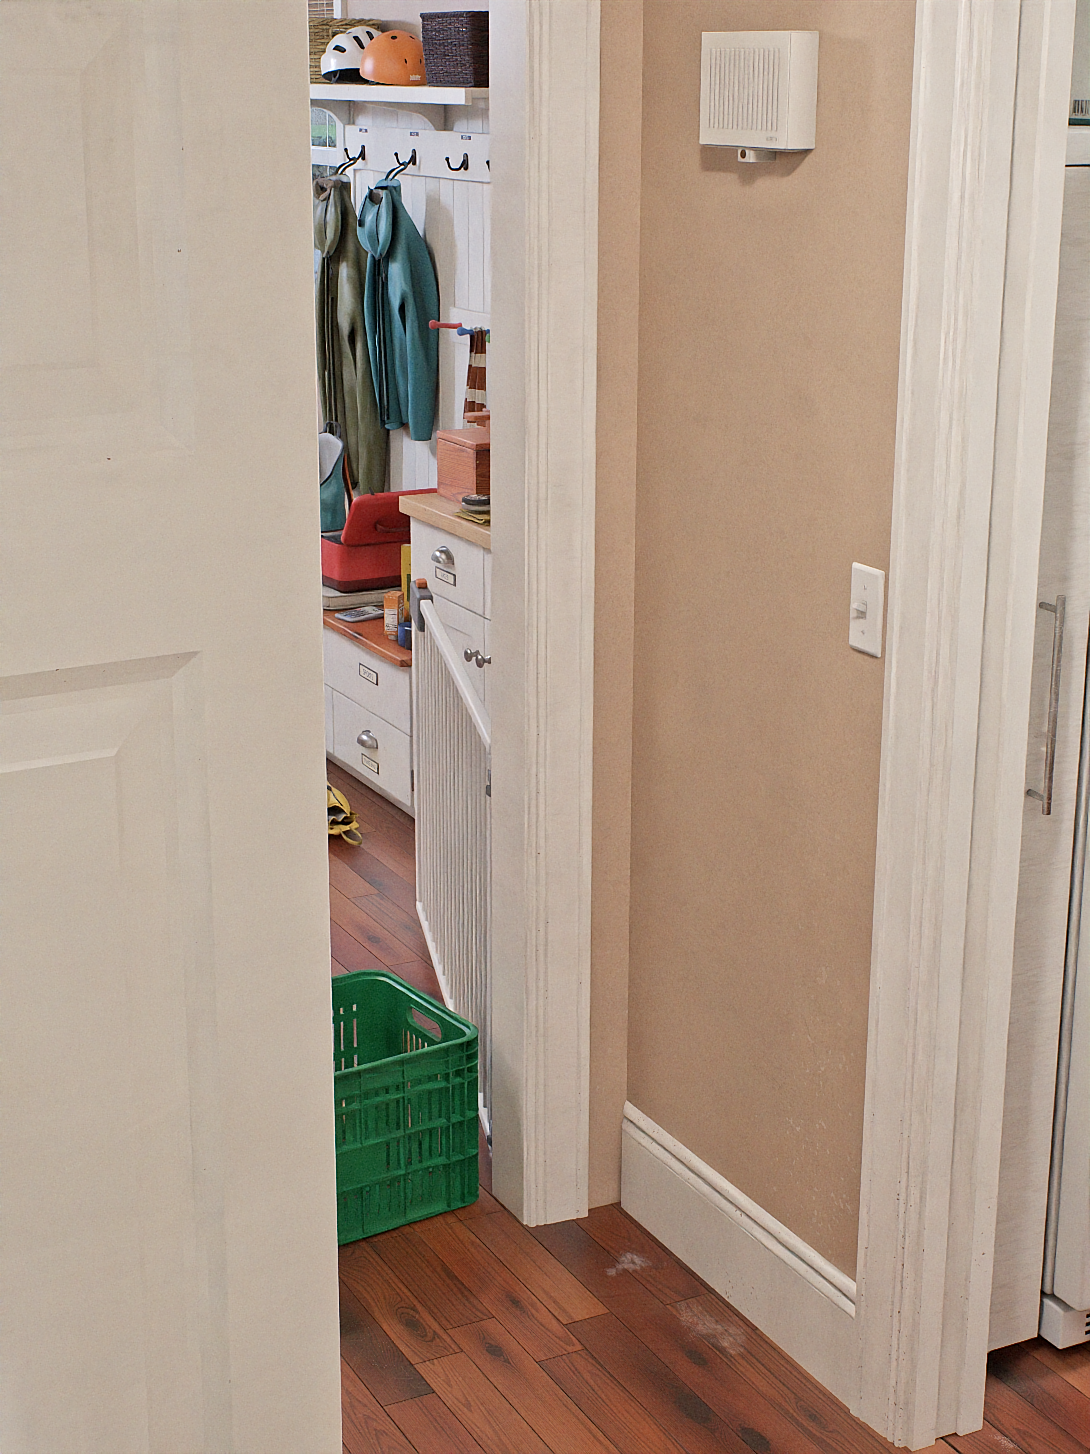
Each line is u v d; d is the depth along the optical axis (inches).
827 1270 128.85
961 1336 124.27
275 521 50.48
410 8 241.10
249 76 47.69
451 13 208.55
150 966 51.84
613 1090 148.79
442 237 240.01
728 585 129.97
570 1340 134.87
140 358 48.31
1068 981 127.34
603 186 132.10
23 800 49.10
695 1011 139.66
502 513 137.88
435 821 182.97
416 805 194.92
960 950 116.62
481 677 202.20
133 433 48.57
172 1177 53.56
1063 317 115.04
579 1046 145.79
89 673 49.22
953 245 107.12
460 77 209.82
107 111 46.57
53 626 48.39
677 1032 142.06
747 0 120.85
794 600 124.02
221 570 50.09
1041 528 117.82
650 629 138.72
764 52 116.81
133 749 50.28
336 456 243.23
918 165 108.37
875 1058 121.24
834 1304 128.23
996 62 104.05
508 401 135.26
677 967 141.01
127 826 50.61
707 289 128.01
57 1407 53.20
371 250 241.01
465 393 234.12
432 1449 124.23
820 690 122.85
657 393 134.42
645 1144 146.32
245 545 50.24
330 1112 55.04
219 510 49.72
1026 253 108.04
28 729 48.96
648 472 136.54
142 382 48.47
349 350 254.03
